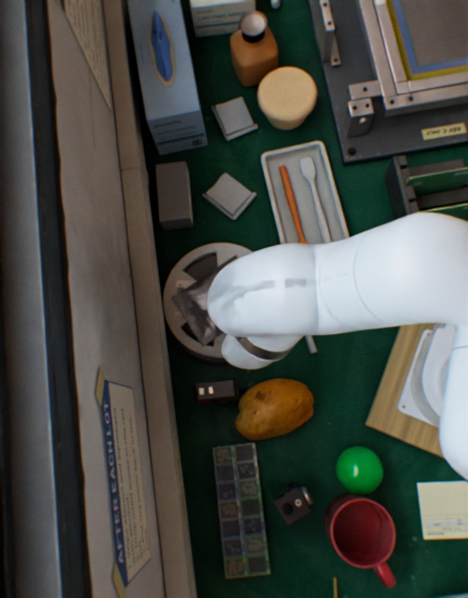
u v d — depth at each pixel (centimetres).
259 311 50.3
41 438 45.8
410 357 86.3
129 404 69.4
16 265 49.8
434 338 79.4
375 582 80.1
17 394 46.9
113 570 53.4
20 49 55.5
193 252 90.5
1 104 54.1
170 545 74.0
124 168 88.1
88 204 65.9
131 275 84.3
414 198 86.8
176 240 95.3
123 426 64.9
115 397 63.4
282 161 97.1
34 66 54.9
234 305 54.0
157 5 94.2
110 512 55.1
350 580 80.4
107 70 91.4
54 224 53.0
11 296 49.1
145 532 67.2
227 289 55.6
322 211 93.0
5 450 45.1
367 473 77.8
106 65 91.3
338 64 98.9
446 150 95.6
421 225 39.7
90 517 49.4
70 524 45.1
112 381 63.9
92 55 80.7
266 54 95.0
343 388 87.1
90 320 59.1
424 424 83.7
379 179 95.2
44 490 44.8
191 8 98.0
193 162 98.7
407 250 39.2
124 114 90.6
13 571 43.2
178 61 91.1
